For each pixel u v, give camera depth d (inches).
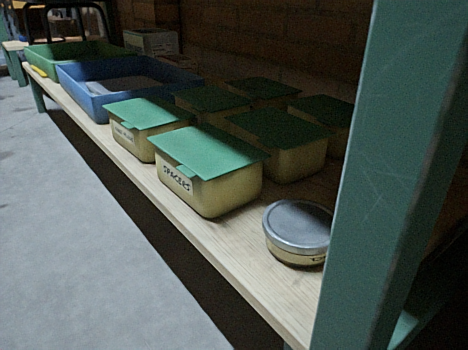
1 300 20.60
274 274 12.81
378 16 5.35
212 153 16.39
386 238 6.47
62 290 21.29
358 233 6.99
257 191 16.89
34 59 41.85
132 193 31.25
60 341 18.25
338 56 33.29
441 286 13.24
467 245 15.35
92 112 26.13
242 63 45.46
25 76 70.86
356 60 31.86
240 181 15.77
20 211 28.69
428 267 14.13
